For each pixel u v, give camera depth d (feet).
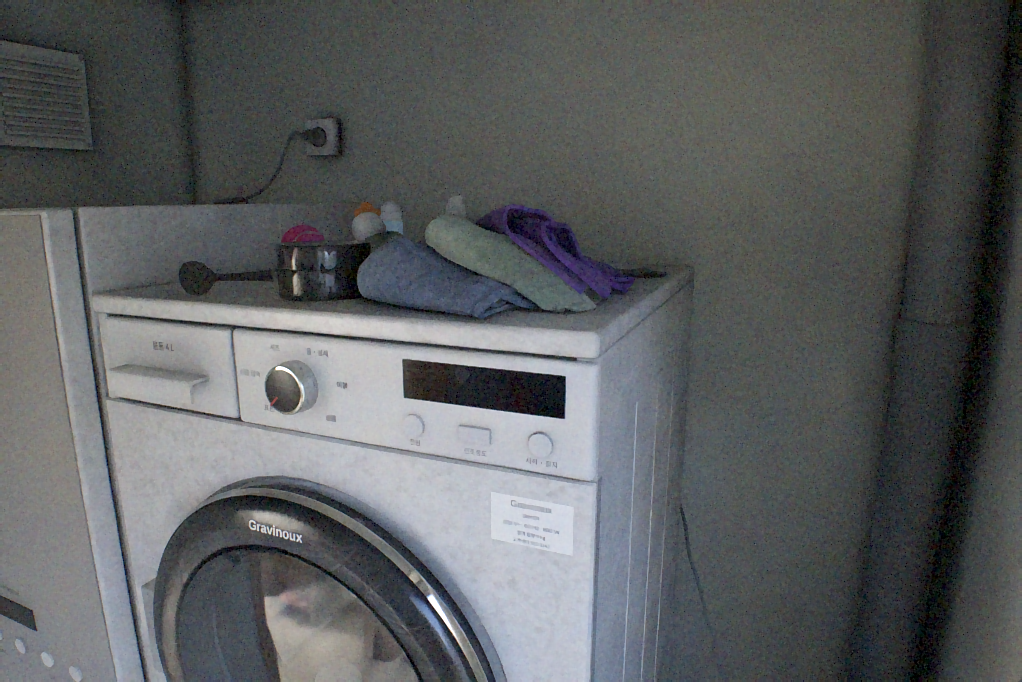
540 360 1.677
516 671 1.914
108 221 2.486
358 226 2.990
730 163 3.322
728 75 3.242
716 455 3.649
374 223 3.000
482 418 1.772
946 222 2.667
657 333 2.392
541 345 1.668
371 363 1.885
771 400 3.471
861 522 3.403
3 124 3.508
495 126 3.789
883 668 3.122
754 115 3.232
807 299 3.302
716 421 3.612
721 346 3.522
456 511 1.884
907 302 2.861
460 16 3.741
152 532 2.492
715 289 3.476
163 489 2.410
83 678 2.772
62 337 2.354
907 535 2.963
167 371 2.227
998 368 2.655
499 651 1.924
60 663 2.830
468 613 1.976
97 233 2.448
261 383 2.077
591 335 1.613
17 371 2.495
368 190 4.219
